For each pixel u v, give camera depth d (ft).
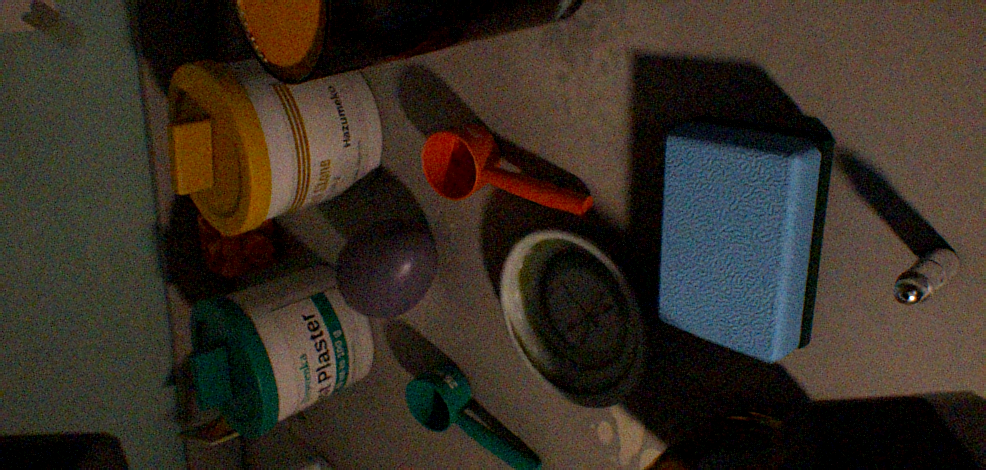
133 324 2.349
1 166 1.899
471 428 1.616
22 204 1.972
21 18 1.790
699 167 1.006
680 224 1.052
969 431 0.192
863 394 1.037
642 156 1.187
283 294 1.842
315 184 1.580
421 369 1.812
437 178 1.434
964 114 0.858
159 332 2.427
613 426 1.401
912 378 0.984
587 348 1.350
